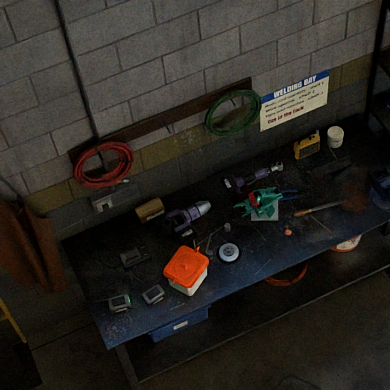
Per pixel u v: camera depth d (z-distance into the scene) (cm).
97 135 399.3
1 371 483.6
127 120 404.7
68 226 452.5
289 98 448.7
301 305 501.9
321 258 518.3
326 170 469.8
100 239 457.3
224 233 453.0
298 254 442.2
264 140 470.8
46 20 333.9
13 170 396.3
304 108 462.4
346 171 466.8
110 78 376.4
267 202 443.5
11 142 380.7
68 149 402.3
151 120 409.5
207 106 420.3
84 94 373.4
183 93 407.4
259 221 455.4
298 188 465.1
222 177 464.5
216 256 445.6
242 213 458.3
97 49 359.1
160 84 394.6
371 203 455.9
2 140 377.1
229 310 503.9
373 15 425.0
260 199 436.5
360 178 465.5
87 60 361.3
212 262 443.7
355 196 459.2
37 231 426.5
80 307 527.6
